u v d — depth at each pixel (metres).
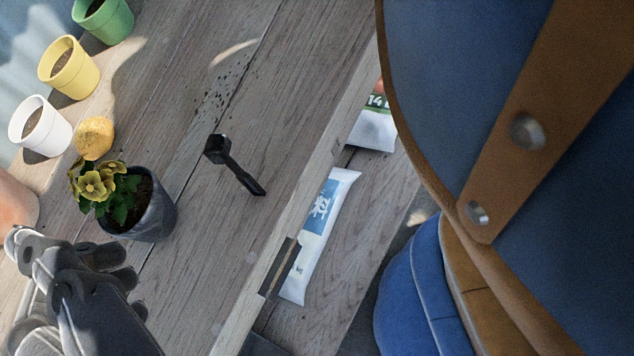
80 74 0.687
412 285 0.868
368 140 1.011
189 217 0.509
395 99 0.193
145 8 0.721
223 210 0.484
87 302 0.144
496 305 0.447
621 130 0.082
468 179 0.140
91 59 0.766
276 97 0.495
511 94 0.102
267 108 0.498
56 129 0.680
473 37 0.112
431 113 0.154
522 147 0.104
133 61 0.688
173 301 0.480
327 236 0.989
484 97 0.118
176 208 0.526
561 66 0.085
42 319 0.167
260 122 0.496
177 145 0.563
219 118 0.537
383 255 0.933
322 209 0.980
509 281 0.147
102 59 0.745
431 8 0.129
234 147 0.506
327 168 0.556
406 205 0.938
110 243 0.222
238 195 0.479
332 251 0.997
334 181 0.986
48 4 0.783
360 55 0.450
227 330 0.439
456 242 0.487
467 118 0.131
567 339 0.133
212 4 0.622
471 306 0.461
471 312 0.462
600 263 0.105
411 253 0.660
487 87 0.115
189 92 0.585
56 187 0.691
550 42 0.085
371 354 1.020
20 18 0.754
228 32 0.581
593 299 0.114
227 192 0.489
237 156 0.499
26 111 0.718
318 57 0.481
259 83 0.518
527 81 0.096
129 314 0.142
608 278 0.105
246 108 0.516
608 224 0.097
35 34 0.784
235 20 0.581
